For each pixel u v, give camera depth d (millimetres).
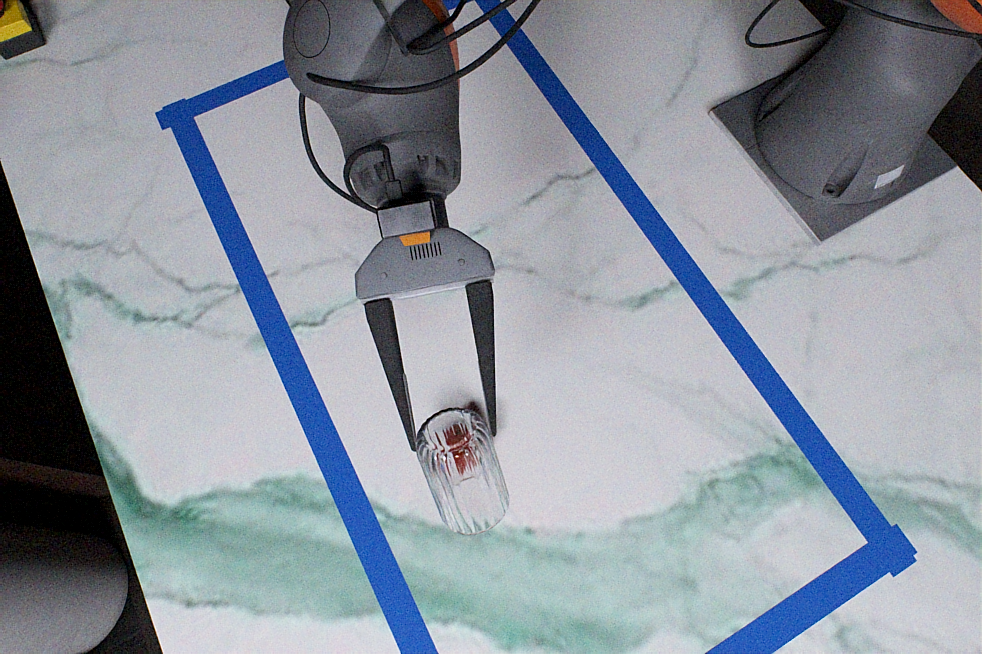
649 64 1040
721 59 1044
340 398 841
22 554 1113
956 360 860
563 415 833
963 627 743
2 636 1035
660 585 760
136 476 805
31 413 1263
